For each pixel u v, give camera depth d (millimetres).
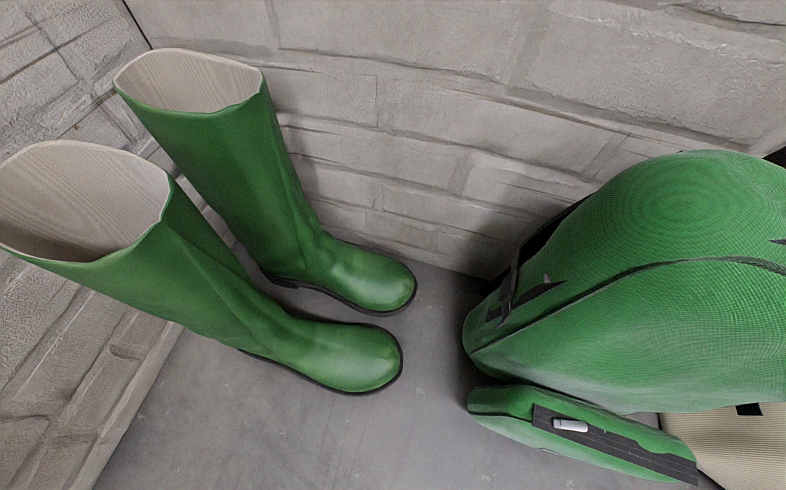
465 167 319
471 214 384
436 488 358
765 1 136
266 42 255
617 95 204
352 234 527
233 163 240
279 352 348
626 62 184
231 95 266
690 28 158
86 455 326
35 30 198
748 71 162
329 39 238
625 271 156
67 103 234
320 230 405
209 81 254
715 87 176
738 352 146
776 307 118
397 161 343
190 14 247
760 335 130
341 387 394
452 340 463
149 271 156
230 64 236
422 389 424
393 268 472
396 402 415
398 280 459
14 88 197
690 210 125
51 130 228
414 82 253
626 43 175
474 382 429
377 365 393
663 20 160
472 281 517
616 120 221
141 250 144
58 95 226
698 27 156
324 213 493
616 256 160
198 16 248
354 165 371
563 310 206
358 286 451
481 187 335
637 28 167
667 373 188
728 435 322
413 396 419
